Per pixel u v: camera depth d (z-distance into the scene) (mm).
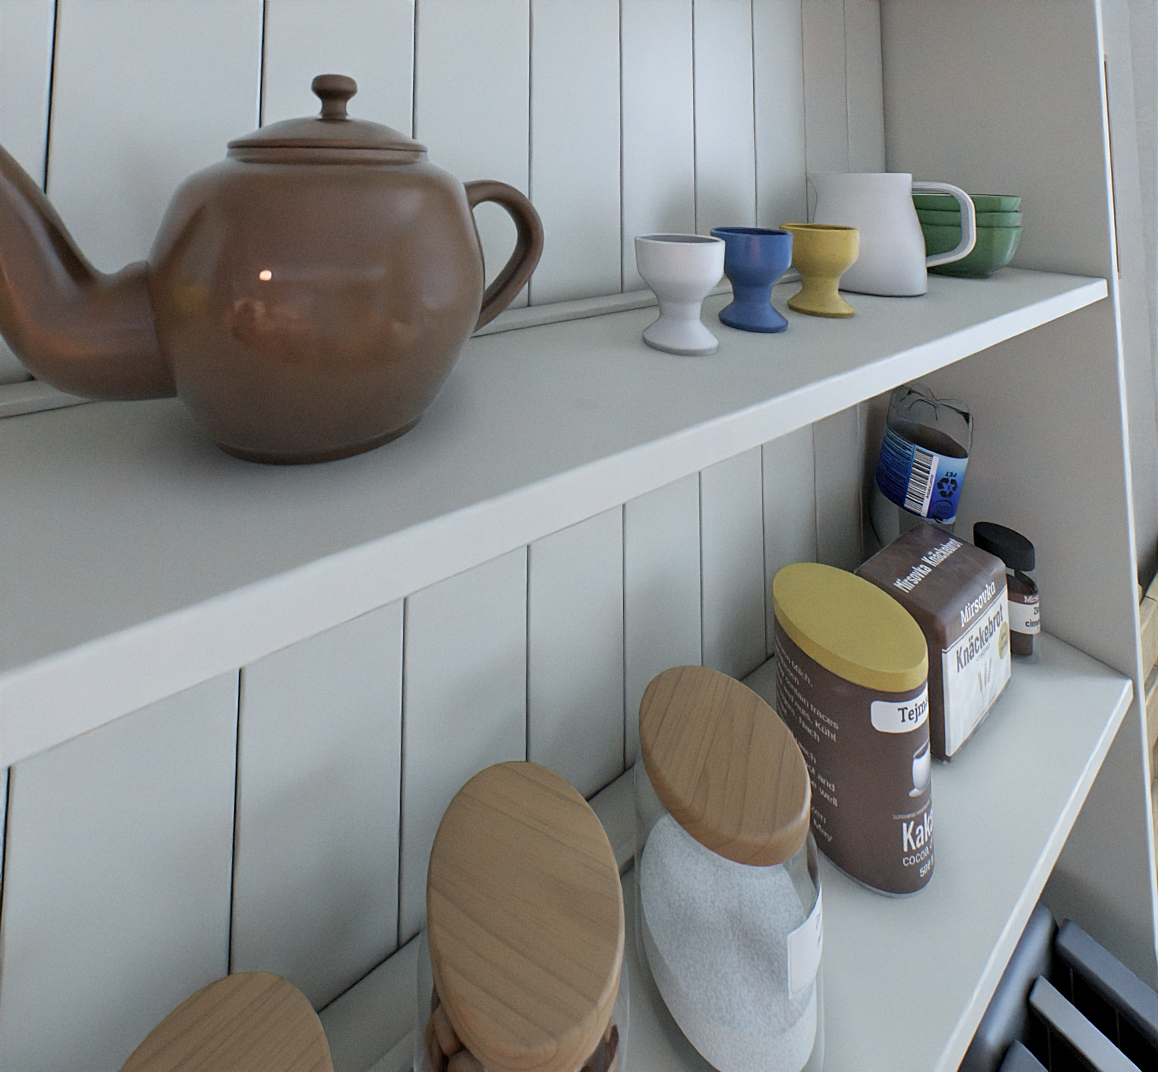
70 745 236
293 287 149
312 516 143
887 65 662
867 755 335
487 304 248
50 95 246
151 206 262
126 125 258
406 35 336
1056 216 526
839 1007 284
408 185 175
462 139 353
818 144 580
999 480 556
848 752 340
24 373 234
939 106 613
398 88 331
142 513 144
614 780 390
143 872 247
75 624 109
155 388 163
